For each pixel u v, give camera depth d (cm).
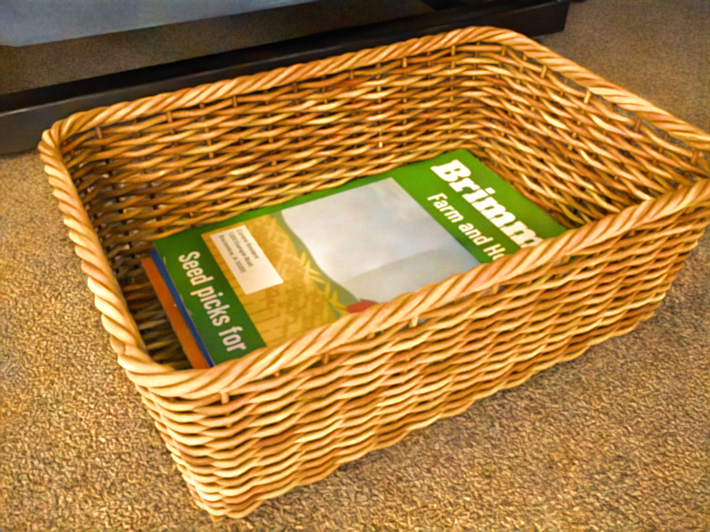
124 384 42.1
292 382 29.0
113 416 40.2
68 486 36.7
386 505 36.0
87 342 44.8
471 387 38.8
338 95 50.1
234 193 49.8
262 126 48.4
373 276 45.5
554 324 39.0
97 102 61.3
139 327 44.7
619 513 35.7
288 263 46.4
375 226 49.7
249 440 30.6
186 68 65.0
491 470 37.6
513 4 78.9
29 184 58.9
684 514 35.7
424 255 47.2
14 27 43.7
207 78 64.9
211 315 42.5
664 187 43.7
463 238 48.7
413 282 45.0
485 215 50.8
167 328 45.8
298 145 50.2
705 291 49.0
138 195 46.4
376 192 53.0
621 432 39.6
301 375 29.0
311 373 29.0
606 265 37.2
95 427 39.6
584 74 46.9
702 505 36.1
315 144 51.1
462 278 30.4
